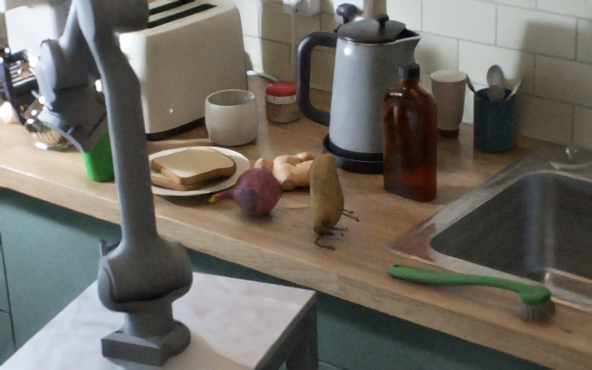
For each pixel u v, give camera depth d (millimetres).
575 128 2368
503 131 2351
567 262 2320
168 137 2483
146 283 1819
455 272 1977
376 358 2059
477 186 2237
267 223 2147
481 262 2215
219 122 2410
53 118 2129
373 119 2282
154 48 2408
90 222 2361
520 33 2370
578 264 2308
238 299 1992
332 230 2117
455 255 2148
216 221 2160
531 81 2389
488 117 2342
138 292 1820
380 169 2299
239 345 1875
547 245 2328
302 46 2335
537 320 1848
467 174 2291
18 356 1869
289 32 2685
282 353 1917
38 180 2343
